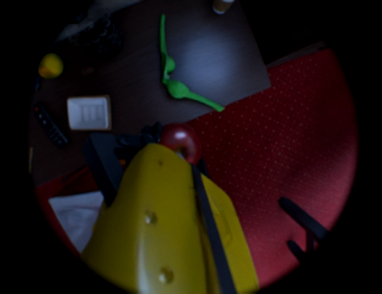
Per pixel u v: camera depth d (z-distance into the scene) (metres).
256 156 1.123
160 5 0.394
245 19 0.427
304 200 1.271
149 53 0.418
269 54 0.502
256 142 1.102
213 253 0.052
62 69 0.371
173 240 0.053
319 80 1.070
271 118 1.081
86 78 0.409
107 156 0.085
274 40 0.447
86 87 0.414
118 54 0.408
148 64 0.423
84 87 0.413
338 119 1.159
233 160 1.108
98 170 0.080
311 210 1.312
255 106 1.050
